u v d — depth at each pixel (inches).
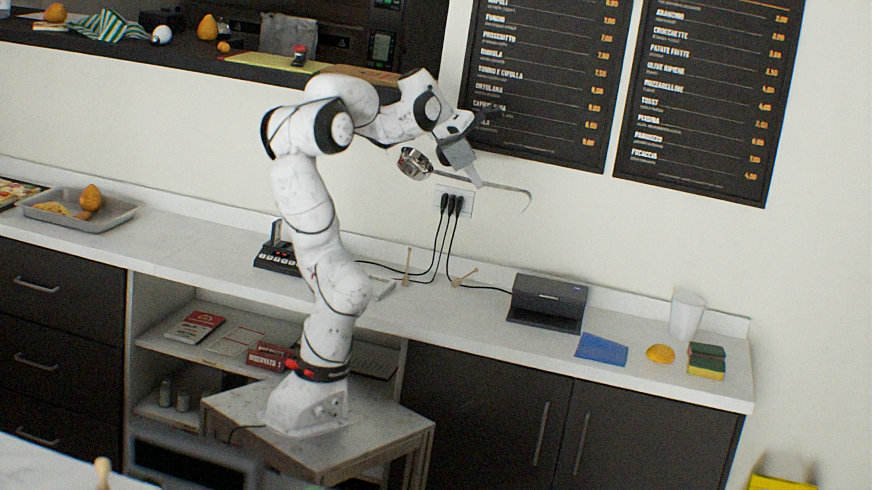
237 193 123.63
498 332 103.39
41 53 126.00
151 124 124.34
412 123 96.24
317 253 88.27
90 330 112.04
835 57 102.39
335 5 219.07
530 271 115.87
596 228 113.66
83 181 127.41
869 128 103.22
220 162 123.20
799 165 106.21
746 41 104.23
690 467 98.20
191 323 118.53
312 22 217.97
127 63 123.17
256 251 116.12
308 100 86.13
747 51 104.46
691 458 97.94
